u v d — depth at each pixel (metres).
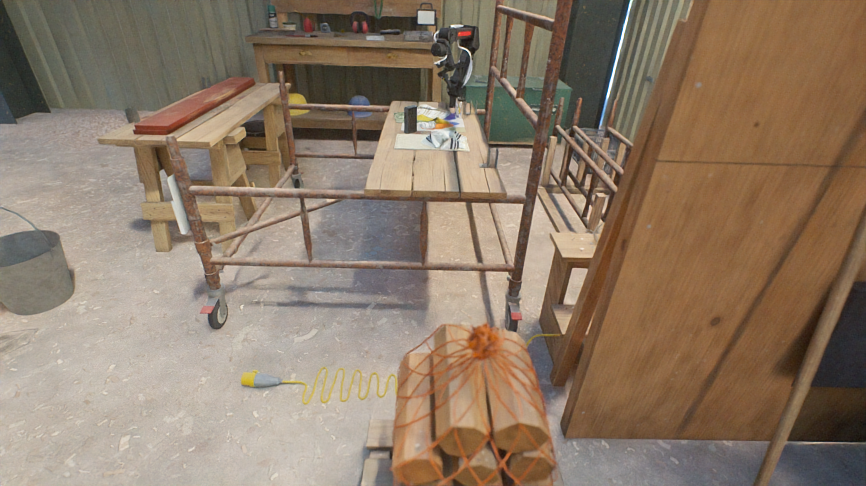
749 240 0.956
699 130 0.822
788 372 1.189
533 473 0.817
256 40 3.298
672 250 0.970
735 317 1.079
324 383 1.518
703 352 1.145
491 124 3.714
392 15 3.755
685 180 0.878
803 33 0.732
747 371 1.186
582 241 1.563
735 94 0.786
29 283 1.702
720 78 0.771
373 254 2.262
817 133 0.826
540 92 3.572
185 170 1.436
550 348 1.674
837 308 0.856
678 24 0.806
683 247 0.965
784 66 0.761
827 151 0.846
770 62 0.757
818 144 0.838
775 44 0.741
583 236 1.595
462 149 1.803
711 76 0.769
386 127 2.063
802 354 1.151
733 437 1.349
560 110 2.868
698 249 0.968
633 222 0.944
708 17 0.719
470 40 2.347
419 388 0.919
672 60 0.823
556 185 3.034
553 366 1.500
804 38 0.737
